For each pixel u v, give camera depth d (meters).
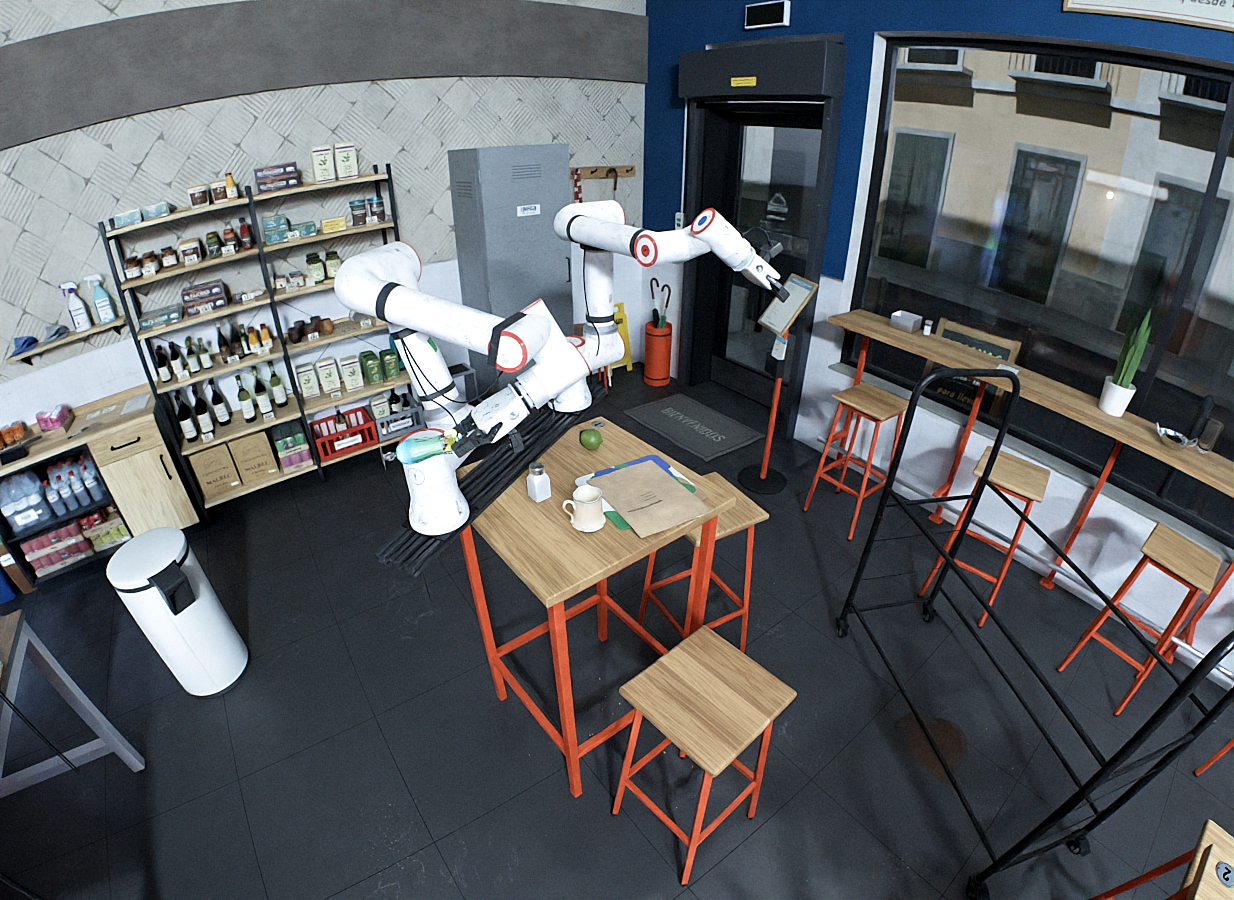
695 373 4.554
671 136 3.758
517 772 1.852
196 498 2.975
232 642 2.068
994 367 2.375
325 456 3.333
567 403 1.777
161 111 2.112
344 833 1.608
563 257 3.533
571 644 2.358
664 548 2.890
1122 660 2.106
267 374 3.163
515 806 1.742
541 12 3.017
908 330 2.730
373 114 2.817
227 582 2.600
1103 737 1.793
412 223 3.301
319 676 2.156
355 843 1.583
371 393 3.339
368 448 3.493
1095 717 1.878
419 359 1.213
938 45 2.190
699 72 3.091
